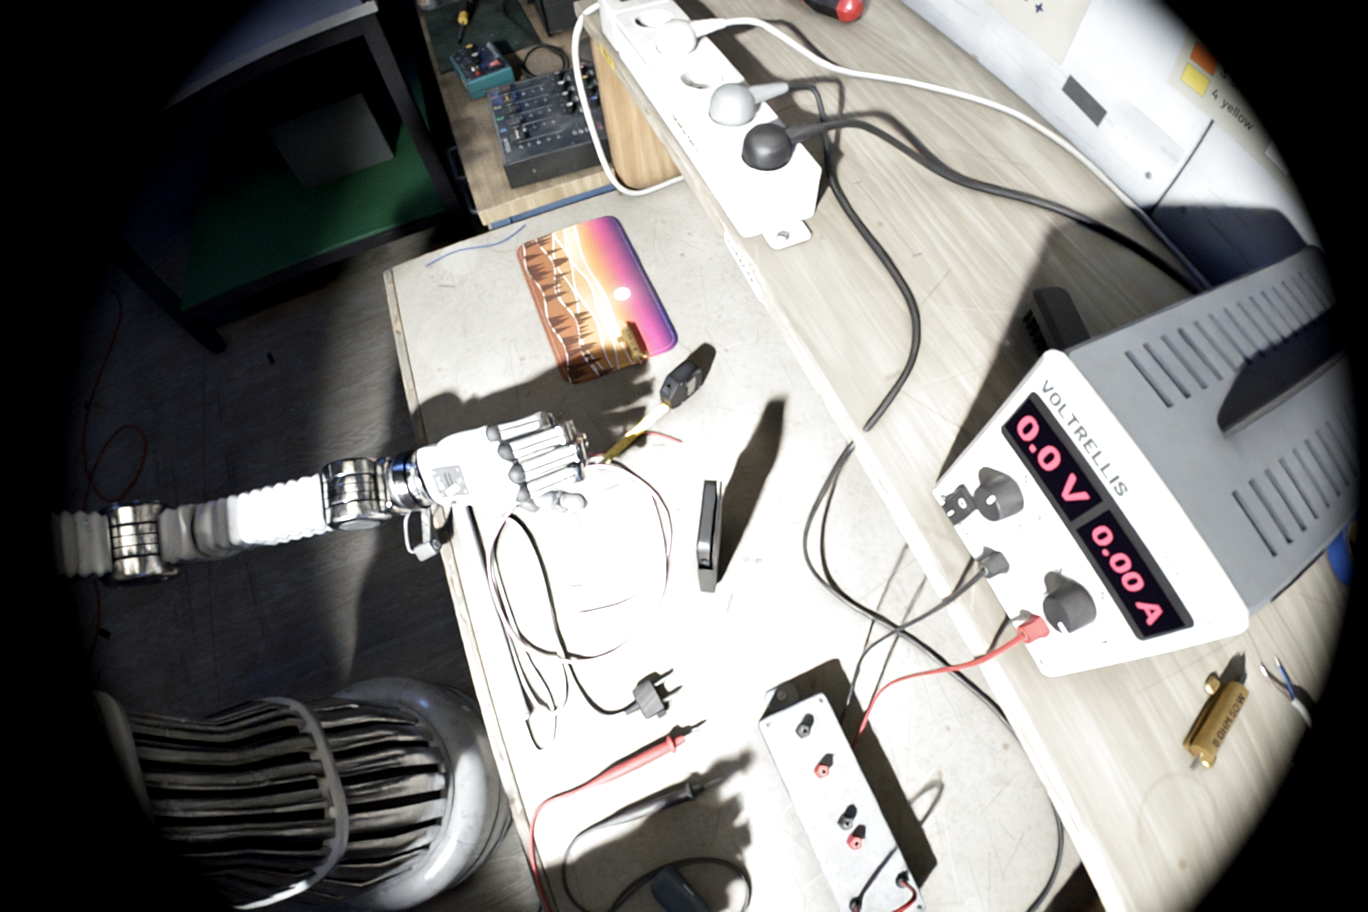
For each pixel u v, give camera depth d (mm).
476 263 865
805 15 620
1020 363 406
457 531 682
